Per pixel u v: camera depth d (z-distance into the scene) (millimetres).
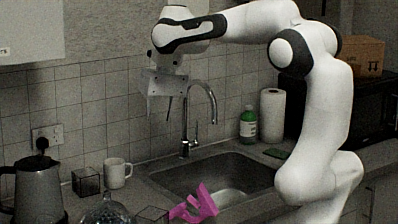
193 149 2537
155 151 2411
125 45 2207
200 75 2468
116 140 2274
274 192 2141
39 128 2046
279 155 2468
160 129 2400
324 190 1394
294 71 1333
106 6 2116
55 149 2114
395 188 2594
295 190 1361
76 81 2102
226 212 1983
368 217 2448
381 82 2579
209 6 2420
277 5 1397
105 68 2166
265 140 2630
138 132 2332
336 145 1370
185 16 1669
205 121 2549
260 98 2623
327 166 1375
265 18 1409
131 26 2204
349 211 2400
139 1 2200
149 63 2287
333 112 1341
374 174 2379
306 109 1385
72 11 2037
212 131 2590
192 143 2429
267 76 2730
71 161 2168
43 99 2037
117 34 2173
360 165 1469
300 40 1316
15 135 2003
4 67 1930
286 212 2067
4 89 1939
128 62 2224
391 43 2887
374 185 2475
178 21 1549
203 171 2451
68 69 2071
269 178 2379
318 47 1347
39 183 1766
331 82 1325
